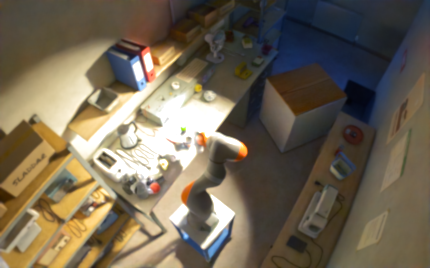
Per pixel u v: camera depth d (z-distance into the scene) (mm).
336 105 2940
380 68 4328
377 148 2254
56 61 1534
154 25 2194
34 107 1536
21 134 1326
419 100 1619
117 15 1789
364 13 4084
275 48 4379
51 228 1572
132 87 2051
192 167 3284
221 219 2029
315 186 2264
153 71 2049
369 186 1950
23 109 1465
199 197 1670
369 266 1191
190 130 2494
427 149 1195
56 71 1570
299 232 2042
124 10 1820
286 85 2968
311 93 2901
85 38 1649
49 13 1319
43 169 1379
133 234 2722
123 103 1972
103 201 2058
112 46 1879
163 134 2473
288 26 4979
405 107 1900
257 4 3054
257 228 2849
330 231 2033
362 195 2017
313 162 3294
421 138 1337
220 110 2622
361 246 1450
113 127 2381
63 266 1805
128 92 2035
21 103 1433
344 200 2179
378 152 2159
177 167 2281
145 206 2085
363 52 4573
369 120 3270
